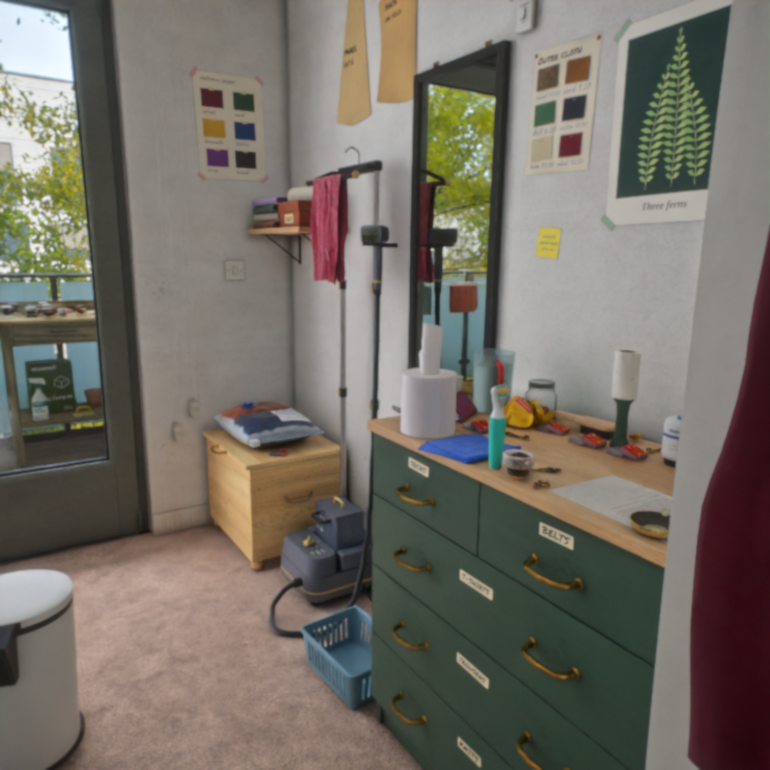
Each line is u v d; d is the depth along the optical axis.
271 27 2.764
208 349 2.867
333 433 2.815
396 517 1.533
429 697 1.489
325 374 2.823
